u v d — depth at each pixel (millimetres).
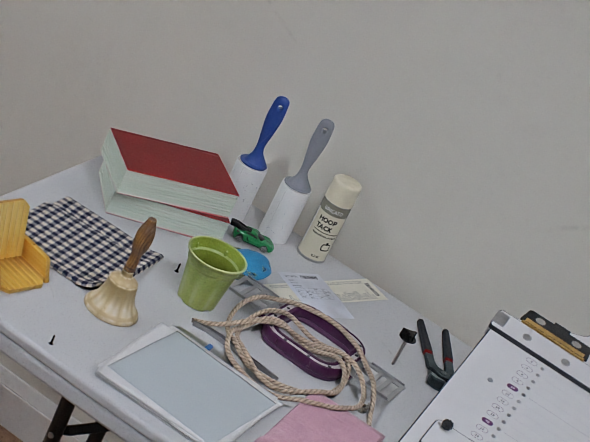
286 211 2552
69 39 2795
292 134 2656
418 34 2515
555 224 2499
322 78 2607
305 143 2650
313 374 2258
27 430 3048
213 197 2447
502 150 2506
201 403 2053
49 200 2370
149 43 2728
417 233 2606
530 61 2448
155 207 2428
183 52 2704
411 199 2595
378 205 2623
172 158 2470
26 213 2158
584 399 2172
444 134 2541
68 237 2290
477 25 2470
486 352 2185
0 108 2896
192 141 2741
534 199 2504
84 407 2012
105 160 2458
